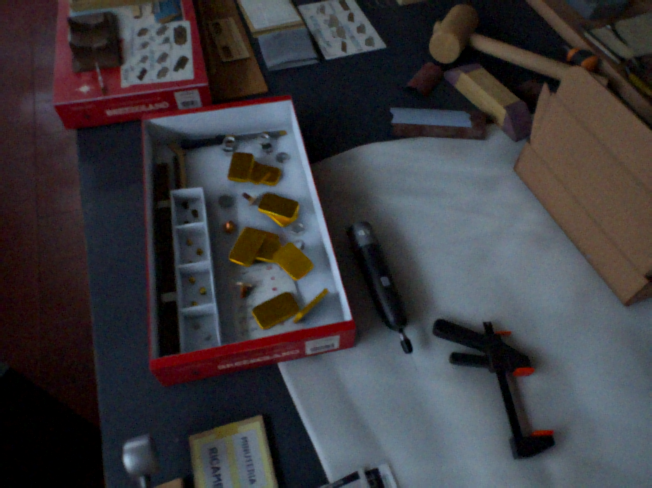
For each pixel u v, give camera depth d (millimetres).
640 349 603
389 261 667
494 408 561
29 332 1409
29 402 918
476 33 964
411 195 731
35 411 944
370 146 783
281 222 679
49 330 1413
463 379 578
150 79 780
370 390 569
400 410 557
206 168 749
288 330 602
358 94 856
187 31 853
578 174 632
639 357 598
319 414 552
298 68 892
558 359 595
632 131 533
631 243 588
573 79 587
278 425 545
